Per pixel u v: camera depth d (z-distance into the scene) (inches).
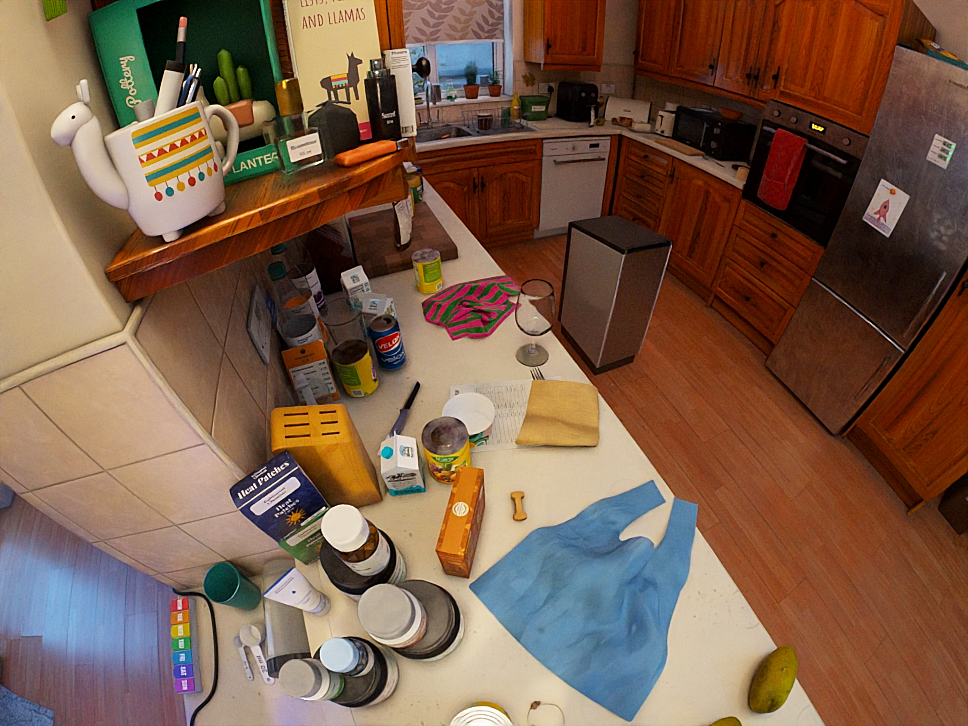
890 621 36.12
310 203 12.32
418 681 16.83
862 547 46.91
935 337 41.10
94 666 33.96
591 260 68.89
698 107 97.66
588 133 101.17
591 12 85.99
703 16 70.67
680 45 81.80
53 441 10.77
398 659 17.71
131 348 10.39
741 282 82.75
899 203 40.51
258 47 12.53
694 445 67.00
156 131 7.81
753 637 16.78
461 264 46.46
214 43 11.57
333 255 40.07
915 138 33.97
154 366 11.37
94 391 10.59
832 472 58.87
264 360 25.35
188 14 10.23
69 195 7.69
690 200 90.16
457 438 24.20
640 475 25.89
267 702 17.44
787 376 73.07
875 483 55.20
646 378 79.73
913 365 46.01
